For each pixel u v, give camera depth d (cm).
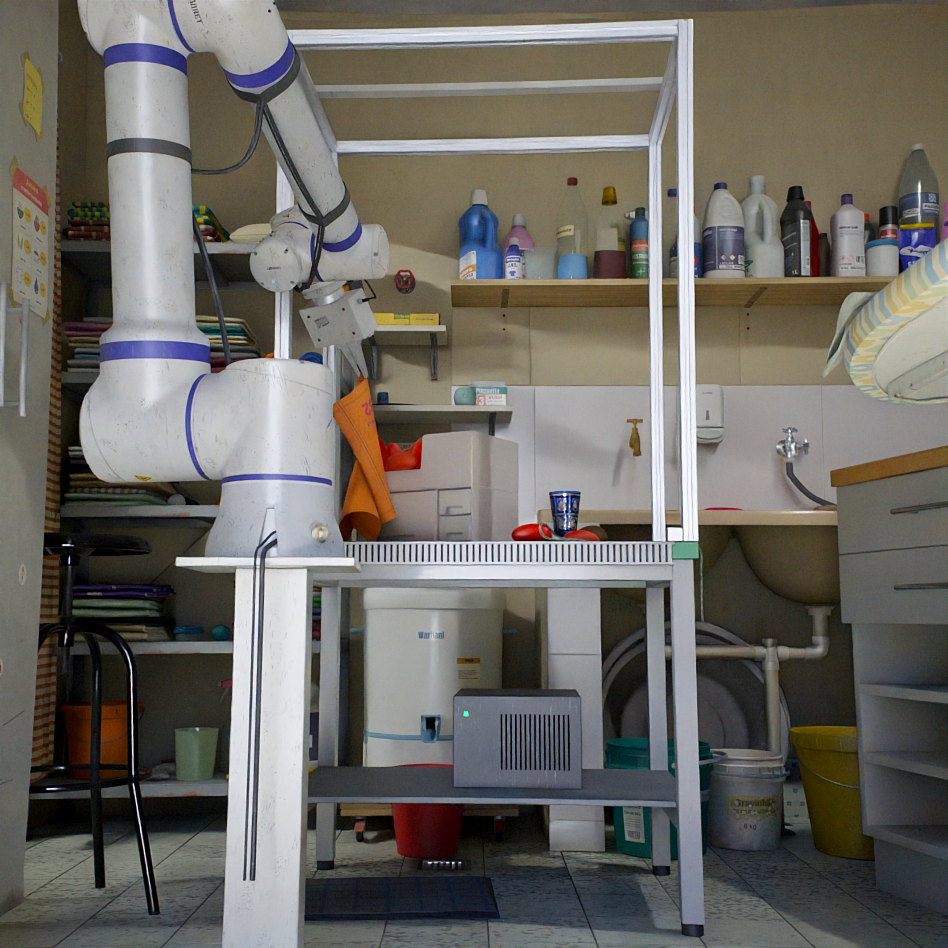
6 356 211.1
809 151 397.8
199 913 248.8
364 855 306.8
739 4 397.7
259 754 157.9
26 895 269.0
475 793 245.8
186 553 384.0
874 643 281.4
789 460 380.7
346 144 311.1
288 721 168.7
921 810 279.4
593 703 315.9
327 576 242.6
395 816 306.7
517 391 388.5
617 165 397.8
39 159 228.1
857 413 387.1
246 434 171.0
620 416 387.4
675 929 236.6
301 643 170.0
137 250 177.1
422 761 328.4
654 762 287.7
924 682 283.3
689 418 242.0
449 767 288.9
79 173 392.4
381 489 248.3
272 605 170.4
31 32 225.8
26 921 246.3
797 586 342.5
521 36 252.0
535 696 255.2
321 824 290.2
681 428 241.2
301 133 197.9
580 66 401.4
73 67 388.6
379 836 333.3
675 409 387.5
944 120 398.6
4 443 210.1
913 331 116.6
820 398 387.7
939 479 249.2
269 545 165.0
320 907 249.1
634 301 386.0
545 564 238.0
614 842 326.1
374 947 222.0
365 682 344.2
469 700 255.7
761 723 362.6
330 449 176.7
